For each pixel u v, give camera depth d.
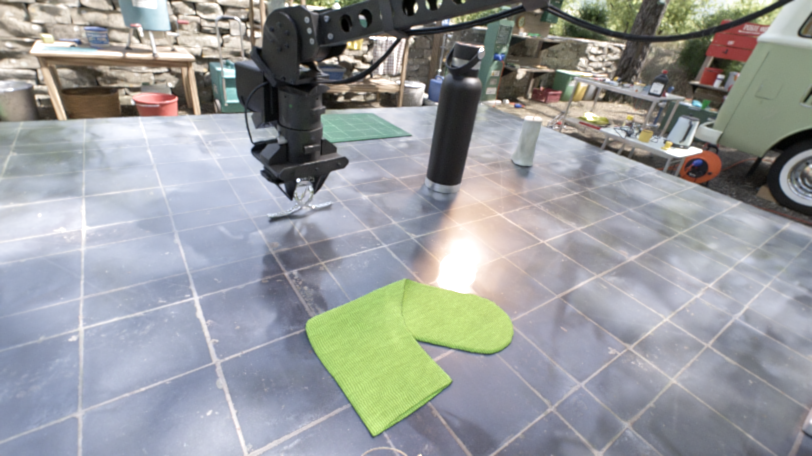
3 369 0.321
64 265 0.436
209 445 0.291
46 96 3.028
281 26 0.432
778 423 0.377
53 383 0.316
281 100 0.491
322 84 0.489
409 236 0.587
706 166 3.267
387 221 0.618
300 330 0.399
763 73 3.121
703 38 6.744
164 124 0.864
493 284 0.510
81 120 0.820
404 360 0.379
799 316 0.539
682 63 7.032
